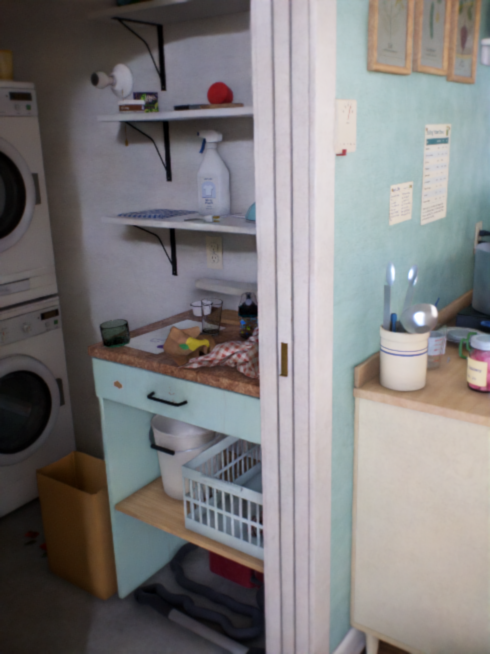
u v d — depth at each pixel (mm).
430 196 1917
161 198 2315
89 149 2464
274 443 1558
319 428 1503
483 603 1609
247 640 1986
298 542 1594
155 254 2402
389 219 1694
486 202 2412
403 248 1808
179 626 2051
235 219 1980
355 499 1757
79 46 2361
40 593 2219
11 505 2682
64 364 2802
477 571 1597
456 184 2101
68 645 1988
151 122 2254
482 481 1529
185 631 2029
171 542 2356
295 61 1278
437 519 1625
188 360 1736
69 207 2613
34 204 2509
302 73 1276
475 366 1584
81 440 2967
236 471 2261
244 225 1845
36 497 2785
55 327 2728
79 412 2922
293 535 1602
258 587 2106
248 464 2181
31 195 2488
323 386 1488
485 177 2356
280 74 1304
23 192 2474
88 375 2816
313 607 1628
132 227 2436
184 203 2260
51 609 2142
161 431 2174
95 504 2075
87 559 2169
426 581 1691
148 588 2180
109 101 2343
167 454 2043
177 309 2407
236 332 2009
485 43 2089
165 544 2328
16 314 2564
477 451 1518
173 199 2284
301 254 1381
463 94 2032
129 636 2016
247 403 1612
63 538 2224
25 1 2464
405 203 1767
